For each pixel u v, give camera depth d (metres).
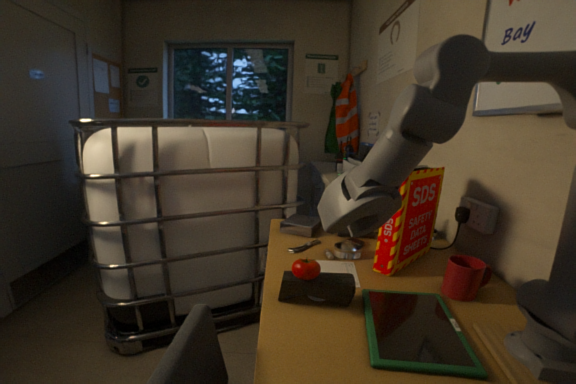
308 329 0.531
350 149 1.890
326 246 0.946
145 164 1.111
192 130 1.230
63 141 1.859
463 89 0.305
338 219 0.433
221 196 1.297
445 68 0.297
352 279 0.612
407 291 0.668
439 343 0.469
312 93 2.694
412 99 0.314
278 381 0.404
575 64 0.303
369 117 2.004
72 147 1.958
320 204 0.494
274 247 0.928
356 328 0.534
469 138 0.889
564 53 0.304
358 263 0.823
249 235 1.415
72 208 2.005
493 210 0.746
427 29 1.138
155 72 2.637
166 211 1.196
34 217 1.644
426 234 0.853
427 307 0.580
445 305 0.586
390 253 0.733
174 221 1.222
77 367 1.143
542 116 0.609
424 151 0.353
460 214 0.846
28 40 1.521
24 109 1.530
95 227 1.122
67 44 1.816
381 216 0.435
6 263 1.440
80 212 2.100
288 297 0.632
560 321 0.382
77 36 1.887
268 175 1.383
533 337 0.422
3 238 1.422
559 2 0.564
